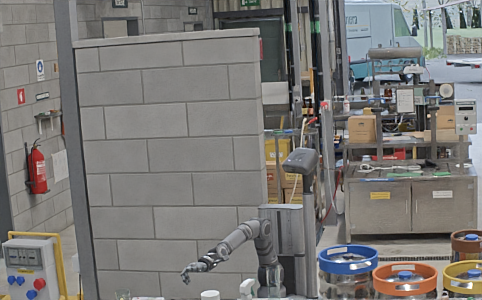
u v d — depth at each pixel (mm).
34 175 7207
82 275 4662
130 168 4424
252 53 4142
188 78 4248
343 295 4678
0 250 7316
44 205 7608
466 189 6476
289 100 9983
